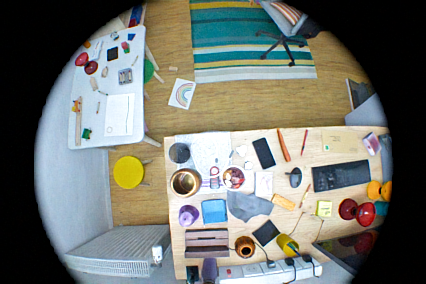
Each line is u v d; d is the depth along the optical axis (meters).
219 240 0.696
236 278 0.630
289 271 0.631
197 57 1.526
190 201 0.746
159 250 0.758
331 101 1.512
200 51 1.529
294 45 1.530
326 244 0.565
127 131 1.001
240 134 0.757
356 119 1.325
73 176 1.063
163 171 1.493
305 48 1.528
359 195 0.743
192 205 0.745
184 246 0.739
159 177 1.491
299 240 0.737
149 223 1.475
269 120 1.506
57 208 0.886
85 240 1.100
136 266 0.737
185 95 1.517
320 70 1.525
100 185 1.370
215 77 1.516
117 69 1.019
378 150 0.717
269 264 0.658
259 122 1.506
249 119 1.507
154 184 1.488
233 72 1.518
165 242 1.039
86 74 1.020
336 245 0.541
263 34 1.535
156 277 0.780
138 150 1.501
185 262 0.736
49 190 0.836
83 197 1.147
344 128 0.756
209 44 1.532
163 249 0.984
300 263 0.663
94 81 1.008
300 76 1.515
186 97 1.516
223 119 1.508
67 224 0.952
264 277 0.626
